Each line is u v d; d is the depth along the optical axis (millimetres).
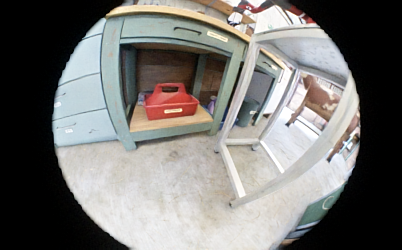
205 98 1320
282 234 182
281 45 265
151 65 797
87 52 157
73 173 195
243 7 348
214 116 770
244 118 1069
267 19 754
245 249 153
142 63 698
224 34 382
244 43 467
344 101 58
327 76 209
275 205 386
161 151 649
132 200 309
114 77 293
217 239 224
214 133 905
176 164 590
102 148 485
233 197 452
